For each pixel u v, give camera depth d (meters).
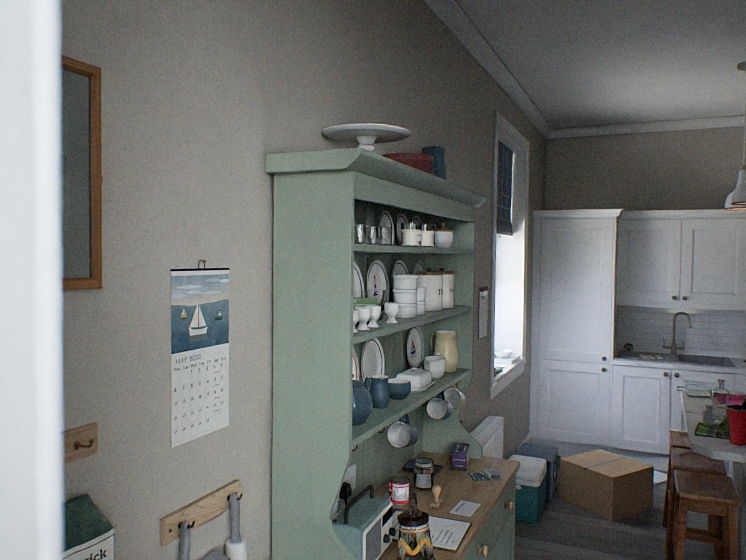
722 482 3.183
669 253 5.443
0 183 0.235
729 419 2.953
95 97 1.184
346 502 2.120
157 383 1.380
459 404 2.668
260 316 1.737
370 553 1.763
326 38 2.044
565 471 4.569
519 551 3.803
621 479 4.277
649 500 4.456
